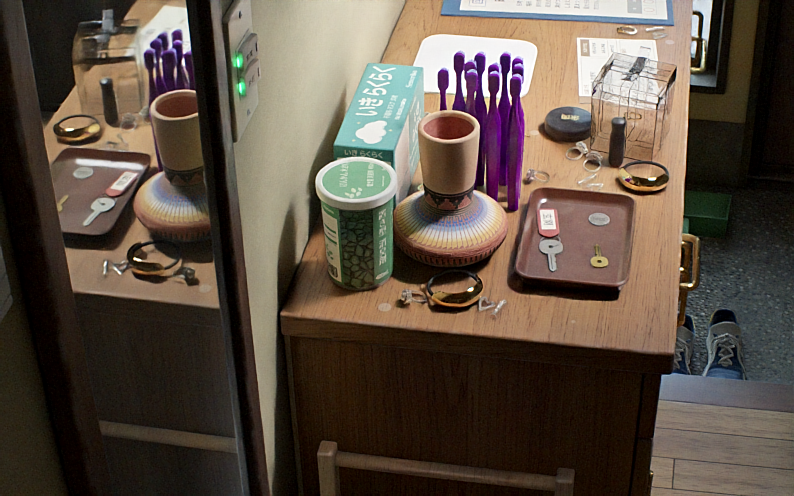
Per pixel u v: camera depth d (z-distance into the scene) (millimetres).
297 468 1649
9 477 868
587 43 1950
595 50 1934
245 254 1363
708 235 3381
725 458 2549
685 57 1920
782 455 2550
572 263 1552
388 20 1961
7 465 864
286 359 1554
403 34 1980
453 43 1951
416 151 1704
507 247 1587
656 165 1700
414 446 1594
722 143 3481
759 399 2670
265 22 1353
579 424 1532
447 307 1506
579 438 1544
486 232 1537
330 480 1556
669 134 1766
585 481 1579
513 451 1572
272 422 1527
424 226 1537
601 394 1503
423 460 1604
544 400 1521
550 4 2036
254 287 1406
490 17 2015
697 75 3434
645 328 1472
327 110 1648
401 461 1534
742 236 3385
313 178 1611
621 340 1458
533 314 1494
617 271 1539
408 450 1600
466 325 1482
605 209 1631
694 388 2700
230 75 1239
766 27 3327
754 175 3565
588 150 1740
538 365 1495
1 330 841
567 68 1899
